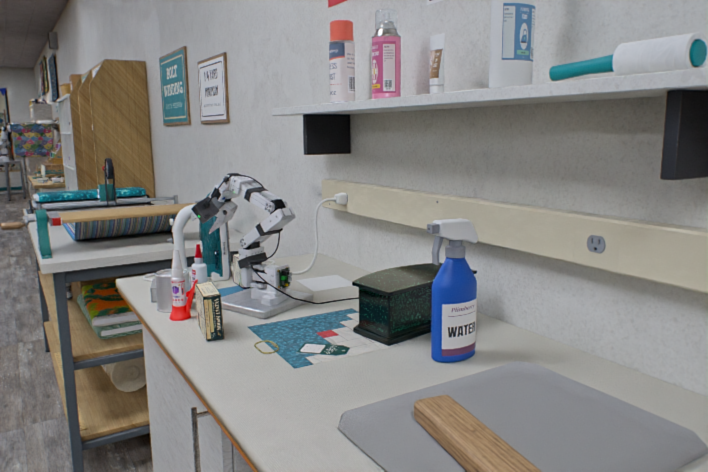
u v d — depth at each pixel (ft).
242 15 7.416
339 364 3.207
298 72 6.216
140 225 7.686
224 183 4.275
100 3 16.431
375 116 5.032
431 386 2.817
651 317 3.014
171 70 10.465
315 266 5.521
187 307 4.008
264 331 3.742
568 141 3.347
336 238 5.853
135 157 12.453
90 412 7.634
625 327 3.149
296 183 6.531
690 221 2.792
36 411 9.011
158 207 7.597
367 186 5.021
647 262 2.862
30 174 34.479
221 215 4.418
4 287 16.329
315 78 5.901
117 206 11.266
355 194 5.193
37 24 27.430
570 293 3.441
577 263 3.225
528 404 2.620
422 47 4.393
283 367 3.176
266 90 6.996
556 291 3.529
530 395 2.707
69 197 10.656
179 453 4.421
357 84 5.231
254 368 3.168
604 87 2.488
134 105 12.295
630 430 2.385
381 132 4.977
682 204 2.817
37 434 8.321
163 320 3.995
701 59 2.375
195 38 9.197
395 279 3.675
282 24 6.437
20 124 29.925
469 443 2.117
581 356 3.275
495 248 3.939
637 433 2.361
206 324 3.554
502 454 2.043
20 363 10.905
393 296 3.459
